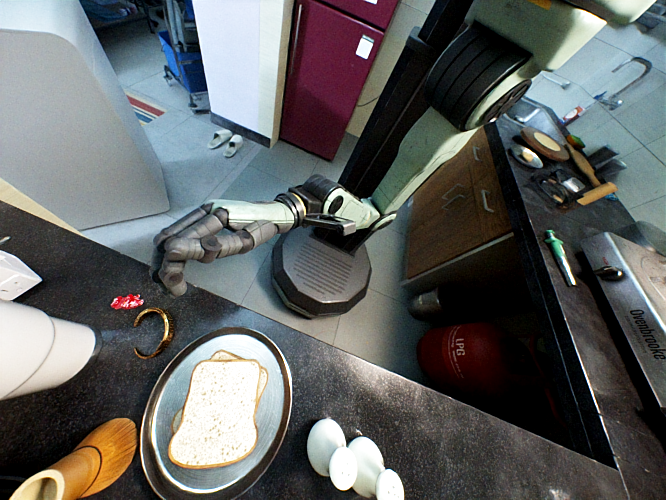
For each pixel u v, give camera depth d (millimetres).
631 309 514
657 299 506
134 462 246
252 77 1388
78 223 1066
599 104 1251
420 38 430
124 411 264
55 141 748
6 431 235
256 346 333
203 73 1690
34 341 192
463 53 292
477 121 321
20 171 776
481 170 1094
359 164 689
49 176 832
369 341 1179
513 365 812
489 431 353
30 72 594
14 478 209
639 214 908
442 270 1113
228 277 1172
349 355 360
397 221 1722
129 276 341
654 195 890
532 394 800
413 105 506
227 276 1174
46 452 234
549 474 342
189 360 304
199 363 285
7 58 557
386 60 1660
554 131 1310
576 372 468
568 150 1119
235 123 1711
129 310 318
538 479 334
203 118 1792
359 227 596
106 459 211
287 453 280
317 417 307
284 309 1157
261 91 1441
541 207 774
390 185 538
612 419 417
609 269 557
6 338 169
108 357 286
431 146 401
